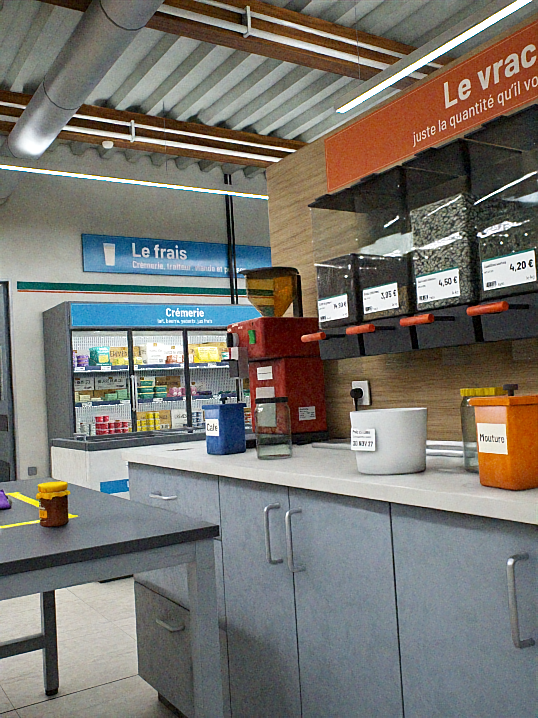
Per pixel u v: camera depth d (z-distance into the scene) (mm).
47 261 7386
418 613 1262
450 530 1191
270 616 1698
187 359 7254
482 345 1965
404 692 1300
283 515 1636
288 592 1627
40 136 5378
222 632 1914
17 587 1283
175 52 5489
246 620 1799
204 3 4594
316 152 2606
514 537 1079
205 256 8377
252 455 2037
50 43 5433
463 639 1173
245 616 1803
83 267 7567
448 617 1200
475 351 1987
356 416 1456
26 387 7183
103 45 4061
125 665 2834
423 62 4168
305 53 5017
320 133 7427
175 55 5537
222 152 7017
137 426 7208
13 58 5634
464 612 1169
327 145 2547
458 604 1180
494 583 1114
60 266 7457
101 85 5989
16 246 7226
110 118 6465
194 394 7557
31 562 1290
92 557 1351
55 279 7419
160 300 8050
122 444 4199
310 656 1557
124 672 2763
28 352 7218
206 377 8171
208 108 6829
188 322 7267
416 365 2189
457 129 2021
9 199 7220
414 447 1425
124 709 2434
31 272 7289
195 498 2035
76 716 2401
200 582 1480
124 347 7432
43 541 1435
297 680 1604
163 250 8087
